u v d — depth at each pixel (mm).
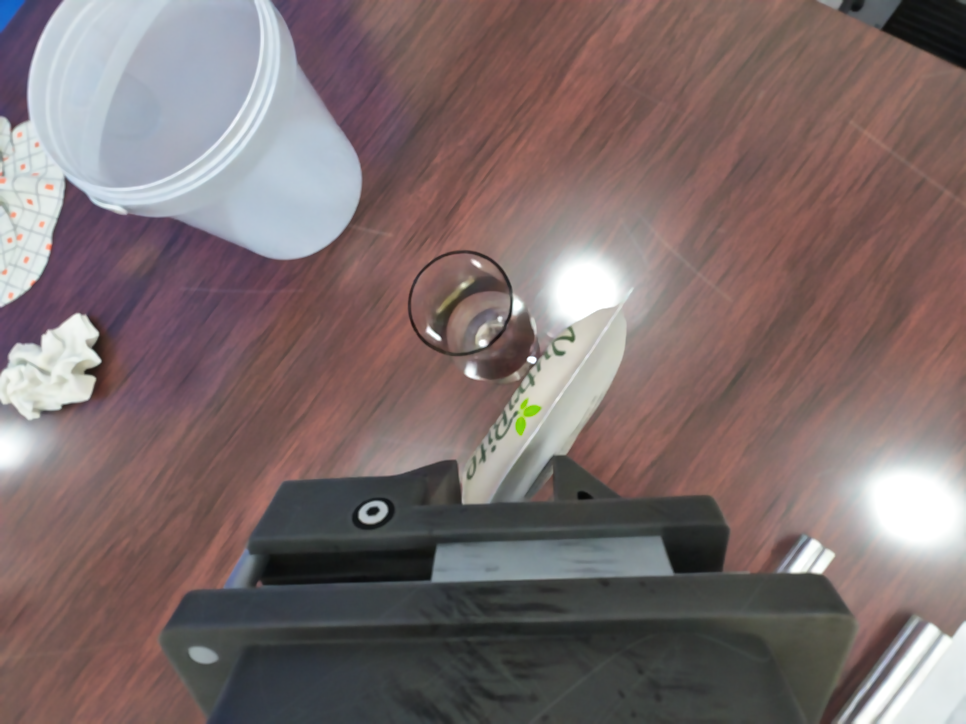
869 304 433
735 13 488
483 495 134
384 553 96
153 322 554
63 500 543
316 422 505
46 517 544
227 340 535
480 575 83
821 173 455
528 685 68
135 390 546
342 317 516
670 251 468
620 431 454
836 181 451
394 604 77
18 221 602
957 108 442
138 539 522
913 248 433
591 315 147
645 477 445
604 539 88
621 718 64
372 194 529
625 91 497
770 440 432
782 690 66
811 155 458
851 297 436
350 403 502
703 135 478
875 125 452
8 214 606
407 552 96
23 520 548
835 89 462
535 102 512
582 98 503
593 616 72
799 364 436
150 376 545
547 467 149
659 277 467
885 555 406
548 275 485
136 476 532
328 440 501
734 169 468
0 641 533
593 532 87
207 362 536
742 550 425
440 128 526
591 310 473
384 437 491
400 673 71
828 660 75
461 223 508
